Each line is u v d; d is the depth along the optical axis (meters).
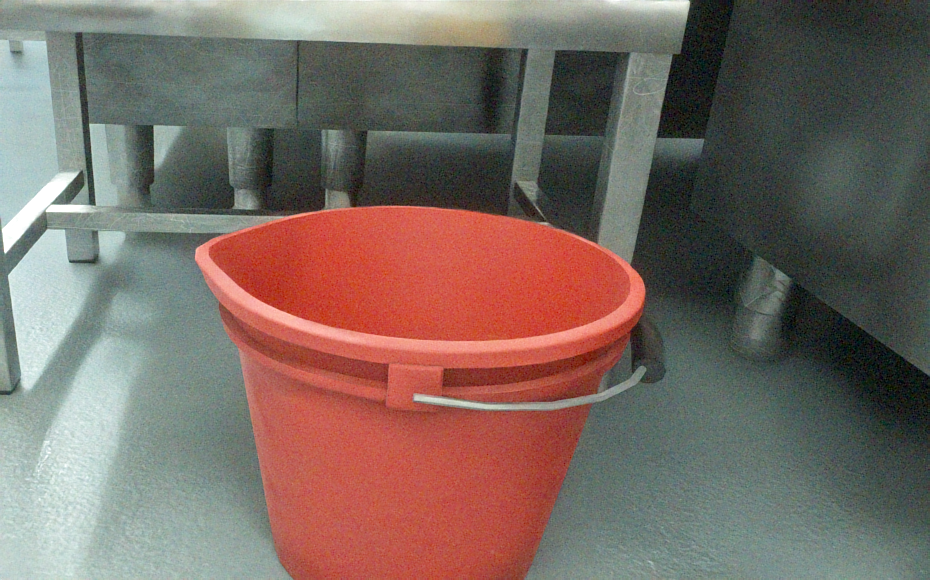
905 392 0.833
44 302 0.942
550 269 0.587
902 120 0.591
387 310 0.635
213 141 1.653
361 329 0.635
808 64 0.696
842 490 0.678
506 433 0.456
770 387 0.831
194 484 0.651
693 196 0.887
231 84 1.088
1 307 0.726
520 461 0.473
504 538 0.508
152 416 0.737
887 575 0.589
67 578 0.553
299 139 1.698
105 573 0.559
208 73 1.080
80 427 0.716
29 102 1.918
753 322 0.866
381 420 0.446
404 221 0.617
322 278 0.609
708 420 0.769
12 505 0.619
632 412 0.776
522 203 0.994
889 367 0.881
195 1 0.624
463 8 0.636
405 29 0.640
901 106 0.592
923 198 0.571
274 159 1.548
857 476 0.697
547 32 0.646
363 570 0.510
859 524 0.639
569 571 0.579
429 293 0.632
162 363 0.825
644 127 0.684
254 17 0.631
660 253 1.171
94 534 0.594
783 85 0.731
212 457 0.684
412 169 1.523
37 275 1.011
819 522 0.639
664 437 0.739
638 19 0.645
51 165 1.450
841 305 0.652
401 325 0.640
